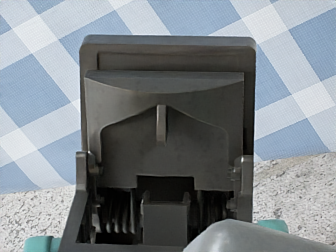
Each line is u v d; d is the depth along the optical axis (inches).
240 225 3.66
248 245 3.60
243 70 10.40
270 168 28.96
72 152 19.21
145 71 10.25
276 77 17.81
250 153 10.62
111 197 11.01
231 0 16.96
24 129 18.98
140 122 10.32
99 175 10.56
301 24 17.13
